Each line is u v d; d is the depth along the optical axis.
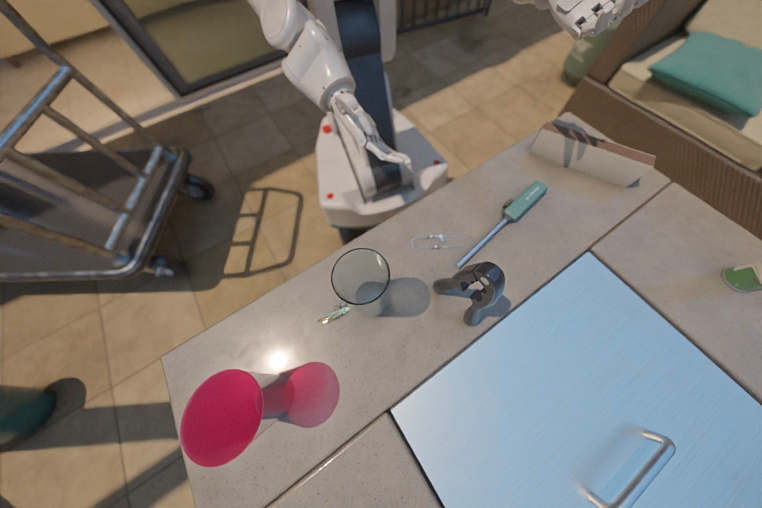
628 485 0.293
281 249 1.258
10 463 0.916
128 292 1.184
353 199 0.957
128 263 0.928
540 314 0.410
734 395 0.356
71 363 1.056
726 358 0.369
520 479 0.323
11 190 1.096
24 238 0.988
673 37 1.265
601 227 0.467
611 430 0.343
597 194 0.499
